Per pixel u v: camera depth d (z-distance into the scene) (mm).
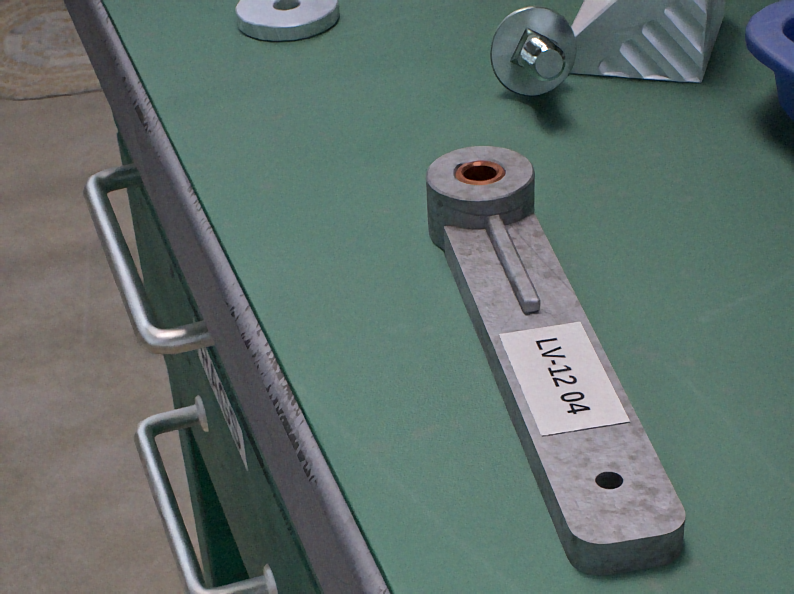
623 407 311
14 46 2508
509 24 421
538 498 304
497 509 303
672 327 344
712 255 364
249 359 361
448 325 351
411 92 438
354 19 477
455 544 296
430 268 369
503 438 319
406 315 355
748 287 354
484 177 375
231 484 722
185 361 781
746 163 395
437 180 368
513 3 478
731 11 462
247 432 627
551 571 289
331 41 467
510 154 375
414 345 346
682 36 422
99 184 658
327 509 314
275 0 480
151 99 447
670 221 377
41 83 2397
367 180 402
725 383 328
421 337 348
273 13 473
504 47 424
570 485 294
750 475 305
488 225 361
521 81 428
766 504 298
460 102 431
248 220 392
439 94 436
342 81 446
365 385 336
